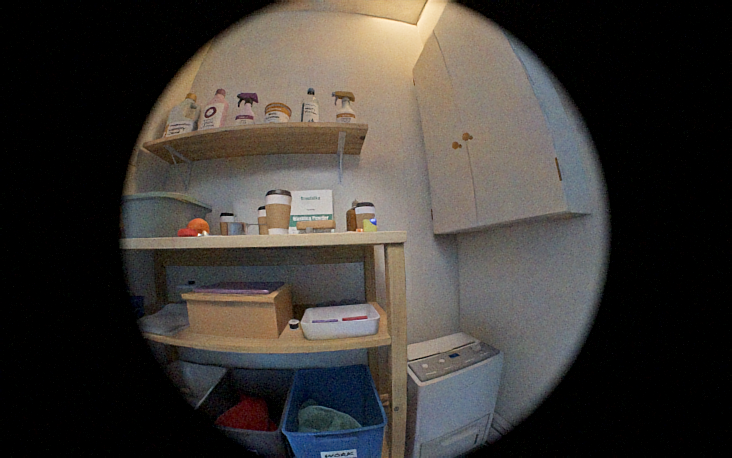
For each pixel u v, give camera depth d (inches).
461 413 17.69
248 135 23.65
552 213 12.49
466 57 19.34
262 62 31.27
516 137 15.18
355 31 35.89
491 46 14.92
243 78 30.32
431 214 32.86
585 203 11.90
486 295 27.05
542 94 12.26
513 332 21.19
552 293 16.32
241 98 25.21
